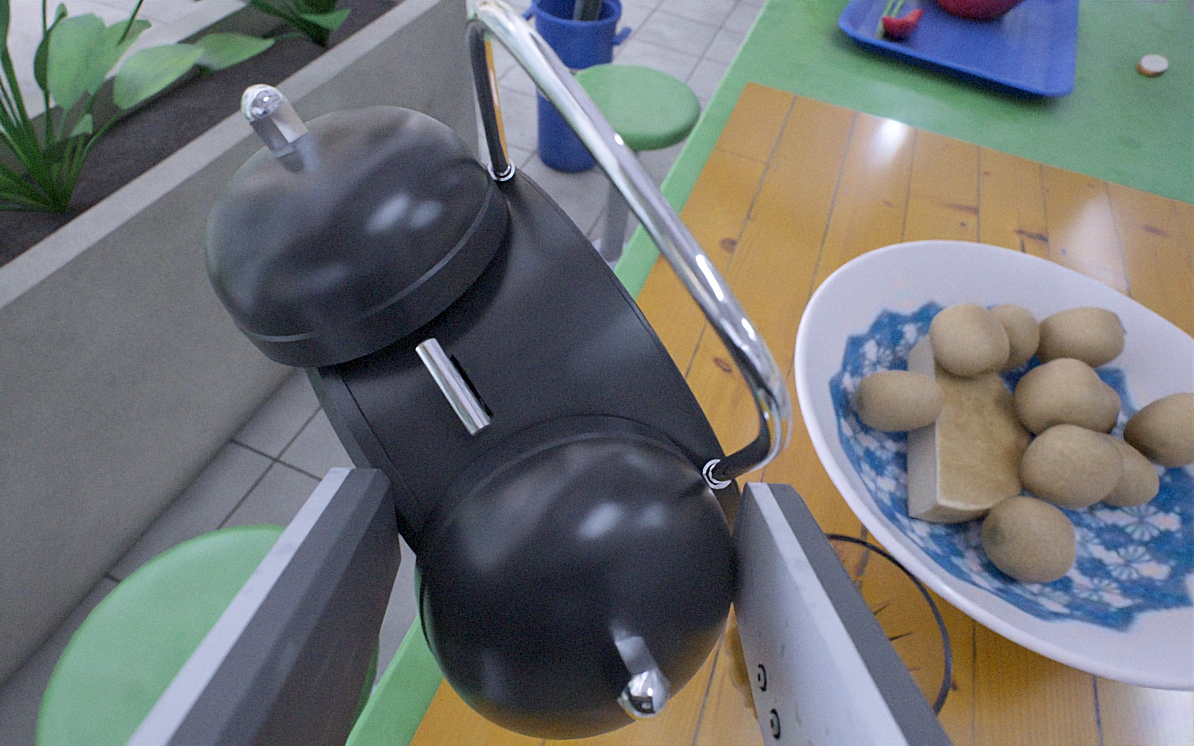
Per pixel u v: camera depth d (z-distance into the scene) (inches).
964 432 14.65
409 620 40.33
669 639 3.27
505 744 11.55
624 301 3.96
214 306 40.88
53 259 30.89
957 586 11.73
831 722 2.43
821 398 14.34
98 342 34.03
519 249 4.11
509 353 3.87
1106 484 13.10
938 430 14.54
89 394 34.64
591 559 3.02
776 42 30.73
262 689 2.20
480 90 3.42
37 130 38.24
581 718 3.28
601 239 64.46
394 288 3.48
